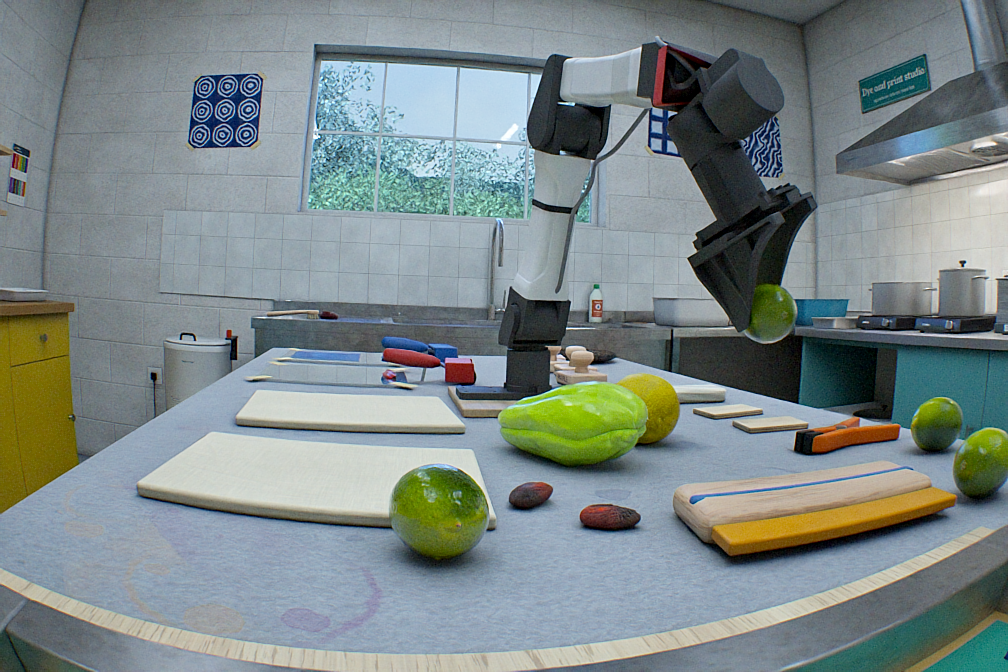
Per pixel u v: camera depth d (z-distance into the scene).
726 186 0.589
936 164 2.501
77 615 0.176
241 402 0.802
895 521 0.346
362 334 2.651
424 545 0.338
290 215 3.215
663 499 0.487
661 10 3.718
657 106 0.636
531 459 0.621
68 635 0.118
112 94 3.022
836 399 3.093
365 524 0.402
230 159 3.166
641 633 0.264
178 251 3.075
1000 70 1.933
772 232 0.548
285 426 0.674
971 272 2.162
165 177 3.082
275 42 3.242
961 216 2.580
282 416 0.688
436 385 1.109
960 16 2.461
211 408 0.737
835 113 3.646
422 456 0.567
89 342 2.930
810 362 3.064
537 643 0.257
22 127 2.483
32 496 0.310
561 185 0.869
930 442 0.530
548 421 0.590
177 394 2.627
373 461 0.536
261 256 3.172
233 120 3.175
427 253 3.351
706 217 3.694
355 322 2.643
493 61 3.608
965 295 2.168
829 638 0.160
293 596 0.282
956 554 0.199
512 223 3.458
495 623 0.277
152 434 0.561
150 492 0.379
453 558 0.361
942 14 2.599
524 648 0.251
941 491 0.367
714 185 0.590
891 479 0.398
